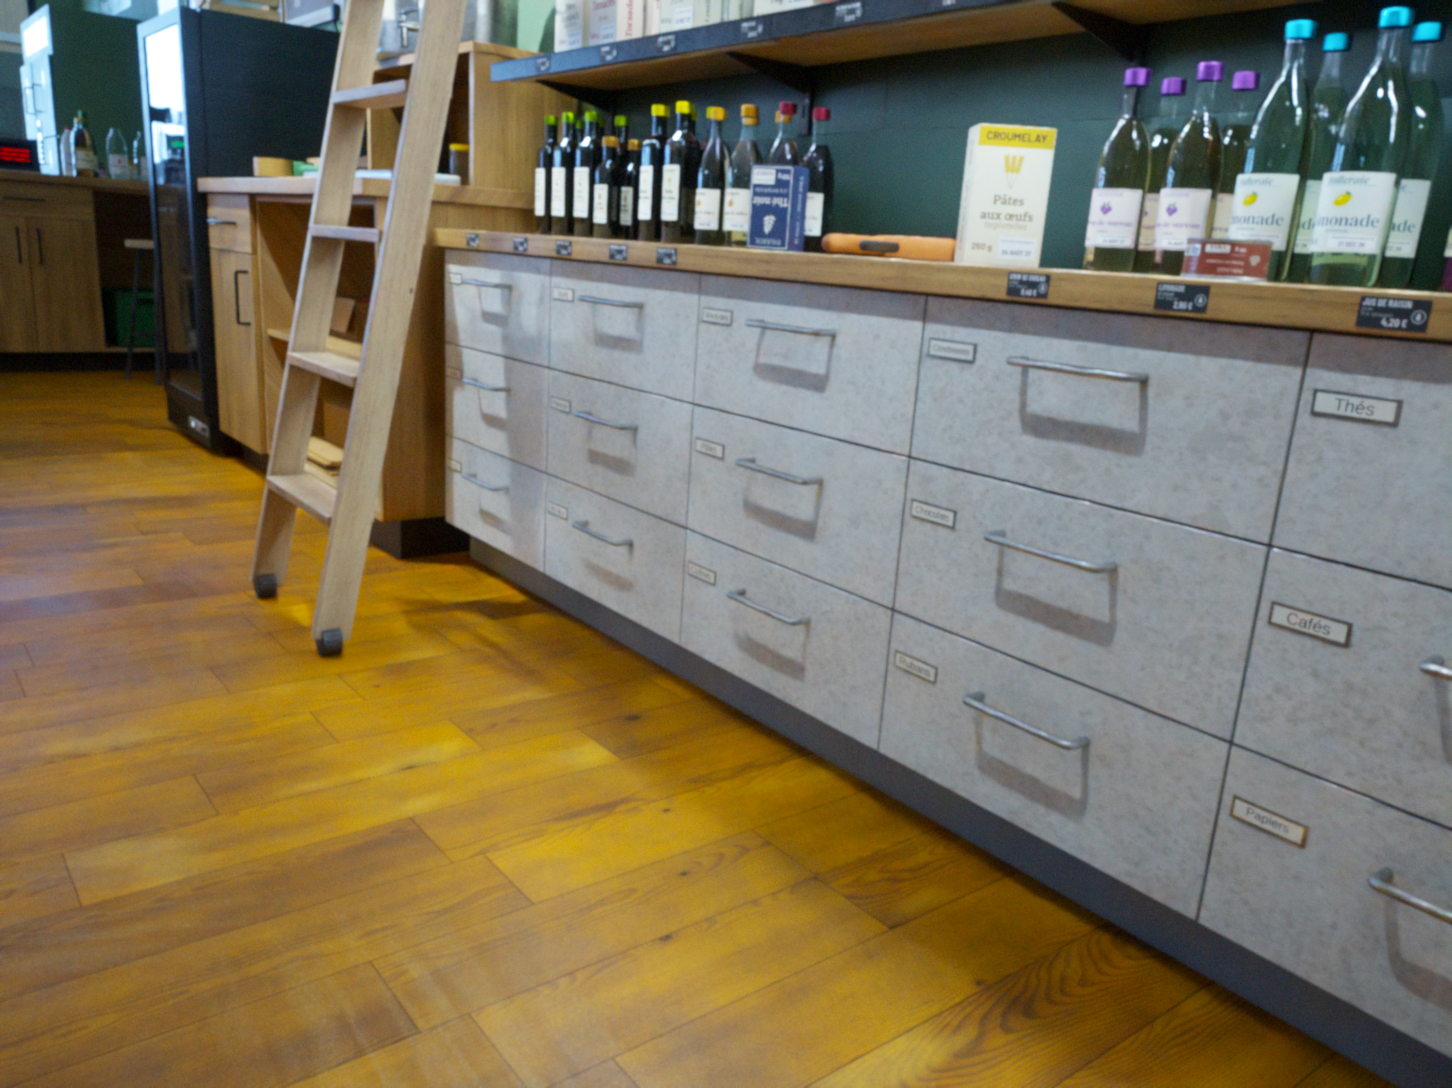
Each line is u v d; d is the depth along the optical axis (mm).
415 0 2852
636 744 1838
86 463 3576
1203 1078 1161
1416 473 1031
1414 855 1069
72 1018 1142
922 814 1668
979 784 1487
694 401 1894
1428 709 1045
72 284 5359
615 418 2096
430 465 2758
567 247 2125
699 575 1935
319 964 1246
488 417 2514
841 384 1610
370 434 2067
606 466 2140
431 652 2178
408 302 2051
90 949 1248
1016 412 1374
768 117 2249
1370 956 1112
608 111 2667
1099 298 1244
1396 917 1088
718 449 1853
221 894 1363
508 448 2454
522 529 2443
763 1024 1195
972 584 1458
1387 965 1100
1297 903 1164
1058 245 1752
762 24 1824
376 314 2020
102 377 5376
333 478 3066
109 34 6152
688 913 1384
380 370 2050
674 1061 1133
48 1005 1158
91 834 1475
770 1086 1108
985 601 1444
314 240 2308
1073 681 1355
